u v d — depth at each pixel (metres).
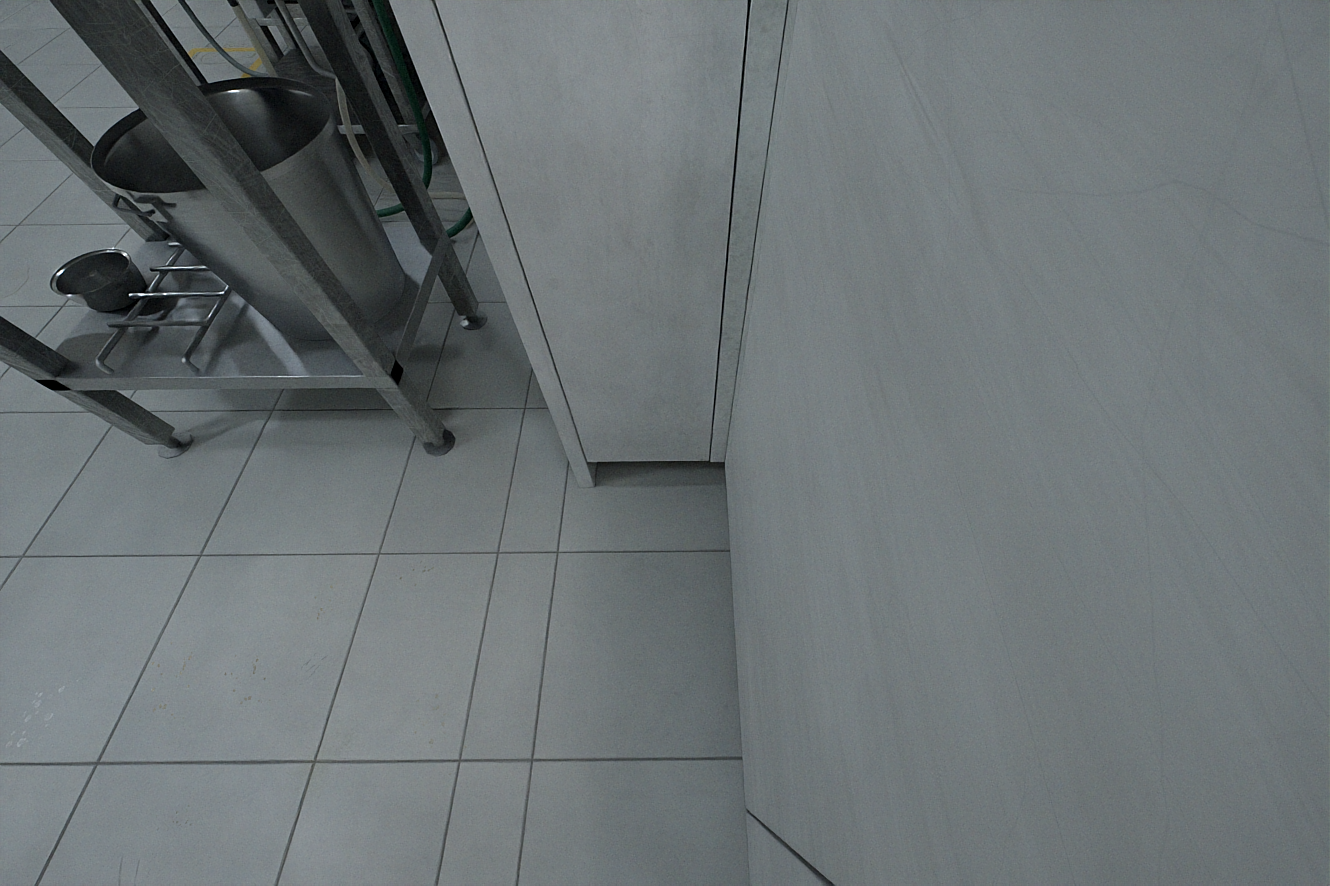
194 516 0.885
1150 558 0.076
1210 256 0.067
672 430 0.748
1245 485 0.063
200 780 0.686
